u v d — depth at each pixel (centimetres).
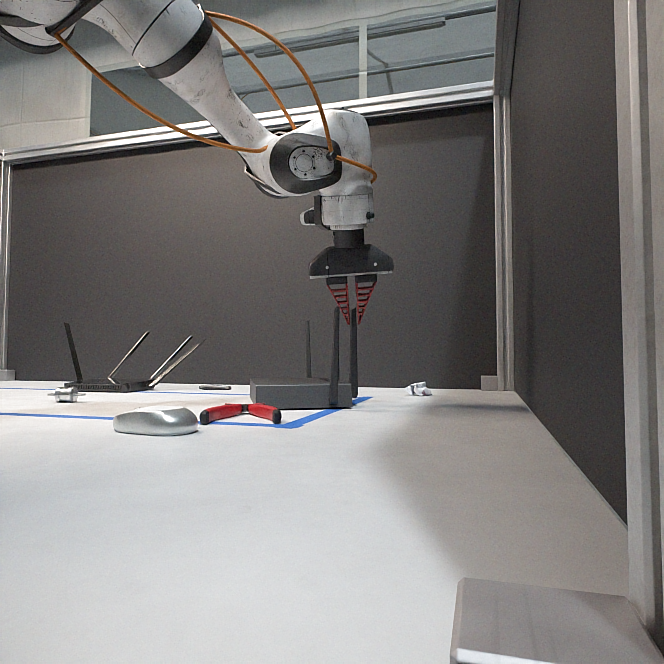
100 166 167.0
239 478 38.1
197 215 156.1
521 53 92.5
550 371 58.2
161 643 16.5
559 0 48.1
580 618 11.1
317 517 29.1
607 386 31.4
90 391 123.8
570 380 44.8
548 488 35.4
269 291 148.3
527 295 86.7
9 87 189.3
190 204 157.0
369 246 86.8
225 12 165.7
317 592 20.0
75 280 167.7
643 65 11.5
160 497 33.1
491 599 12.0
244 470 40.7
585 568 22.2
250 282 150.1
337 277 88.4
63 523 28.1
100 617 18.1
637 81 11.5
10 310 174.6
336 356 82.1
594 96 33.9
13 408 86.0
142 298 160.2
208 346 153.0
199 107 78.7
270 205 149.5
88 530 27.0
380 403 94.7
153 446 51.1
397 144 139.8
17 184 176.3
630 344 11.9
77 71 181.5
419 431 61.0
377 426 65.1
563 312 48.2
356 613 18.4
